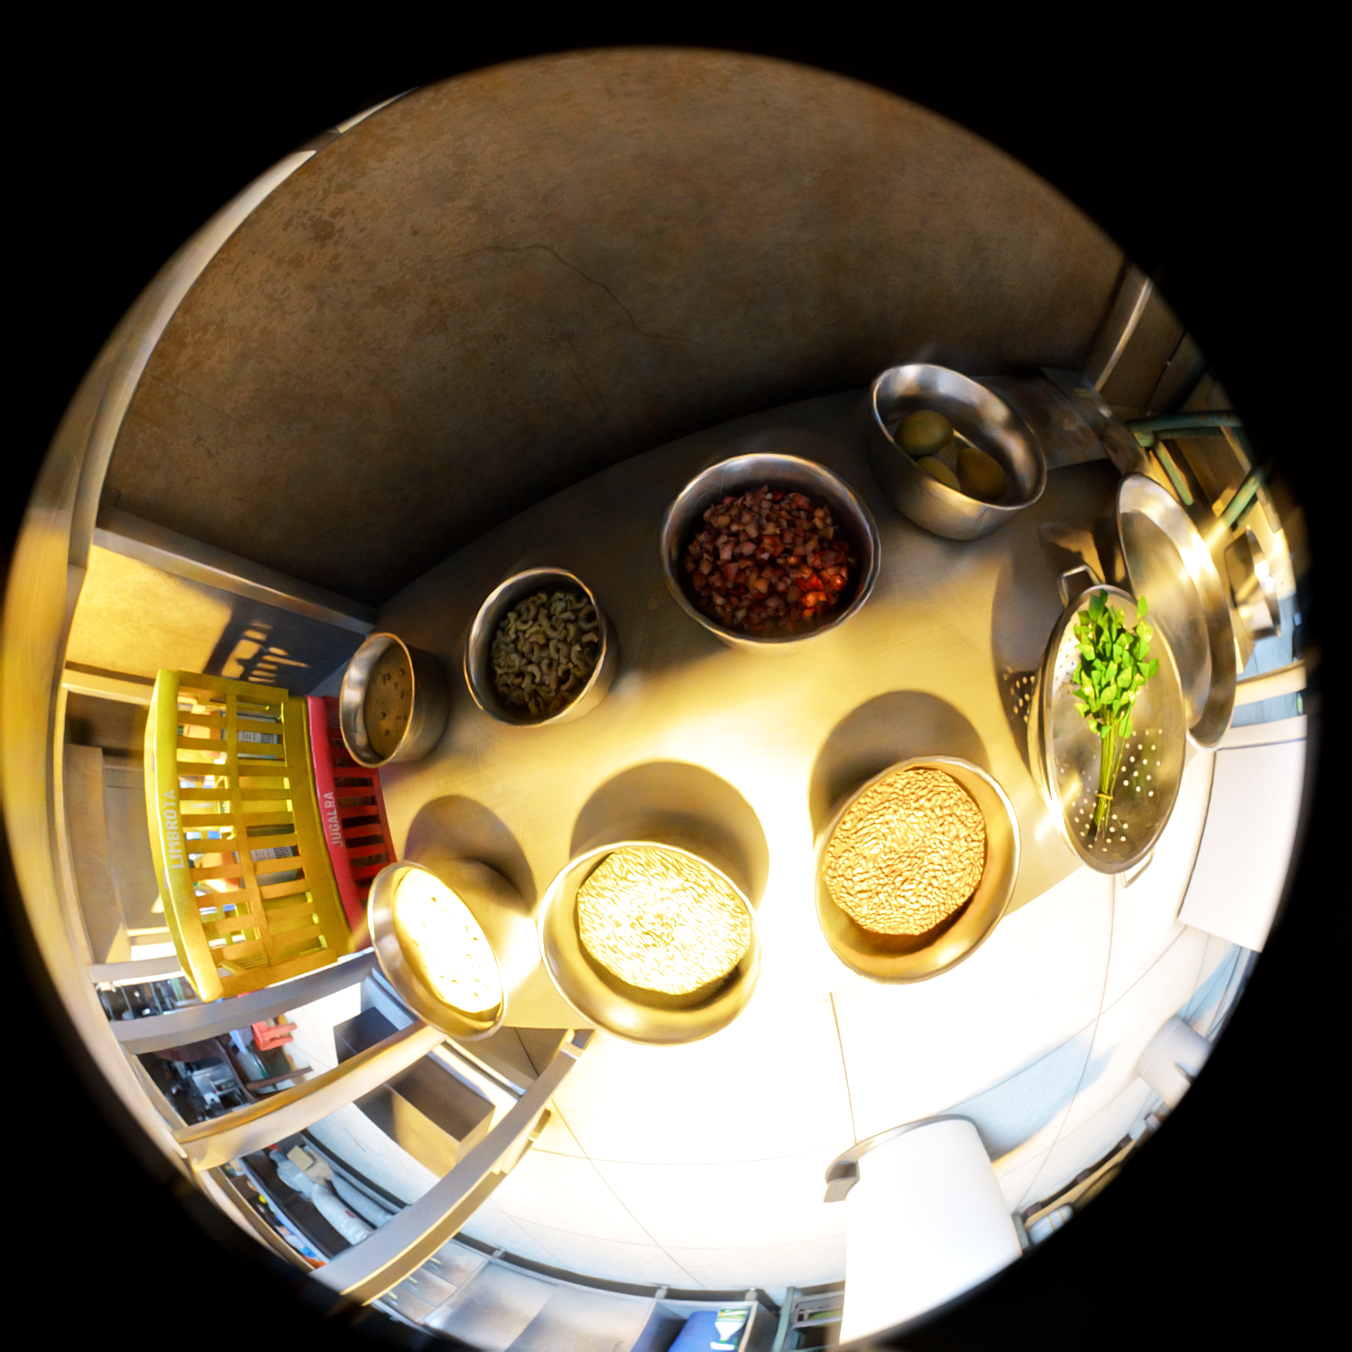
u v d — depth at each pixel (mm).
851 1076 436
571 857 411
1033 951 376
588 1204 497
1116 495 203
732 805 373
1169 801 142
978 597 321
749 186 123
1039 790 233
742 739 377
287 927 372
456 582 501
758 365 355
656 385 366
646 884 348
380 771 508
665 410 407
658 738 400
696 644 400
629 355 316
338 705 536
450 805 463
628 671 416
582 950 362
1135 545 232
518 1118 323
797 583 326
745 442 410
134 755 467
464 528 501
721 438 418
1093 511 264
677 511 339
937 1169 221
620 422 410
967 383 255
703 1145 475
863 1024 451
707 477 333
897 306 250
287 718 432
